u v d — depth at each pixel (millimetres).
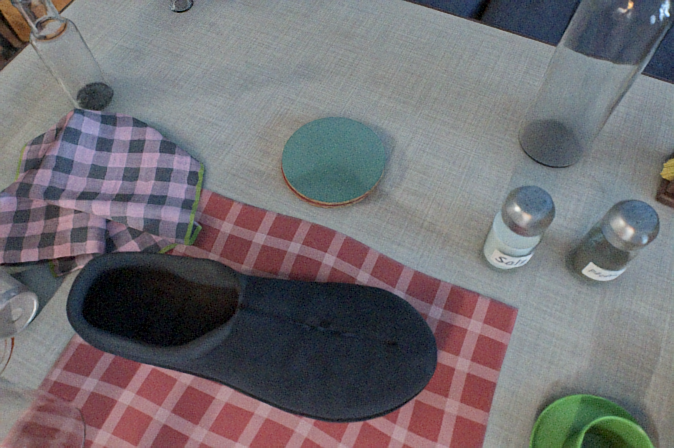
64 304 413
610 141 479
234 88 519
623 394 371
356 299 357
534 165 468
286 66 532
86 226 429
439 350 389
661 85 511
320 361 330
